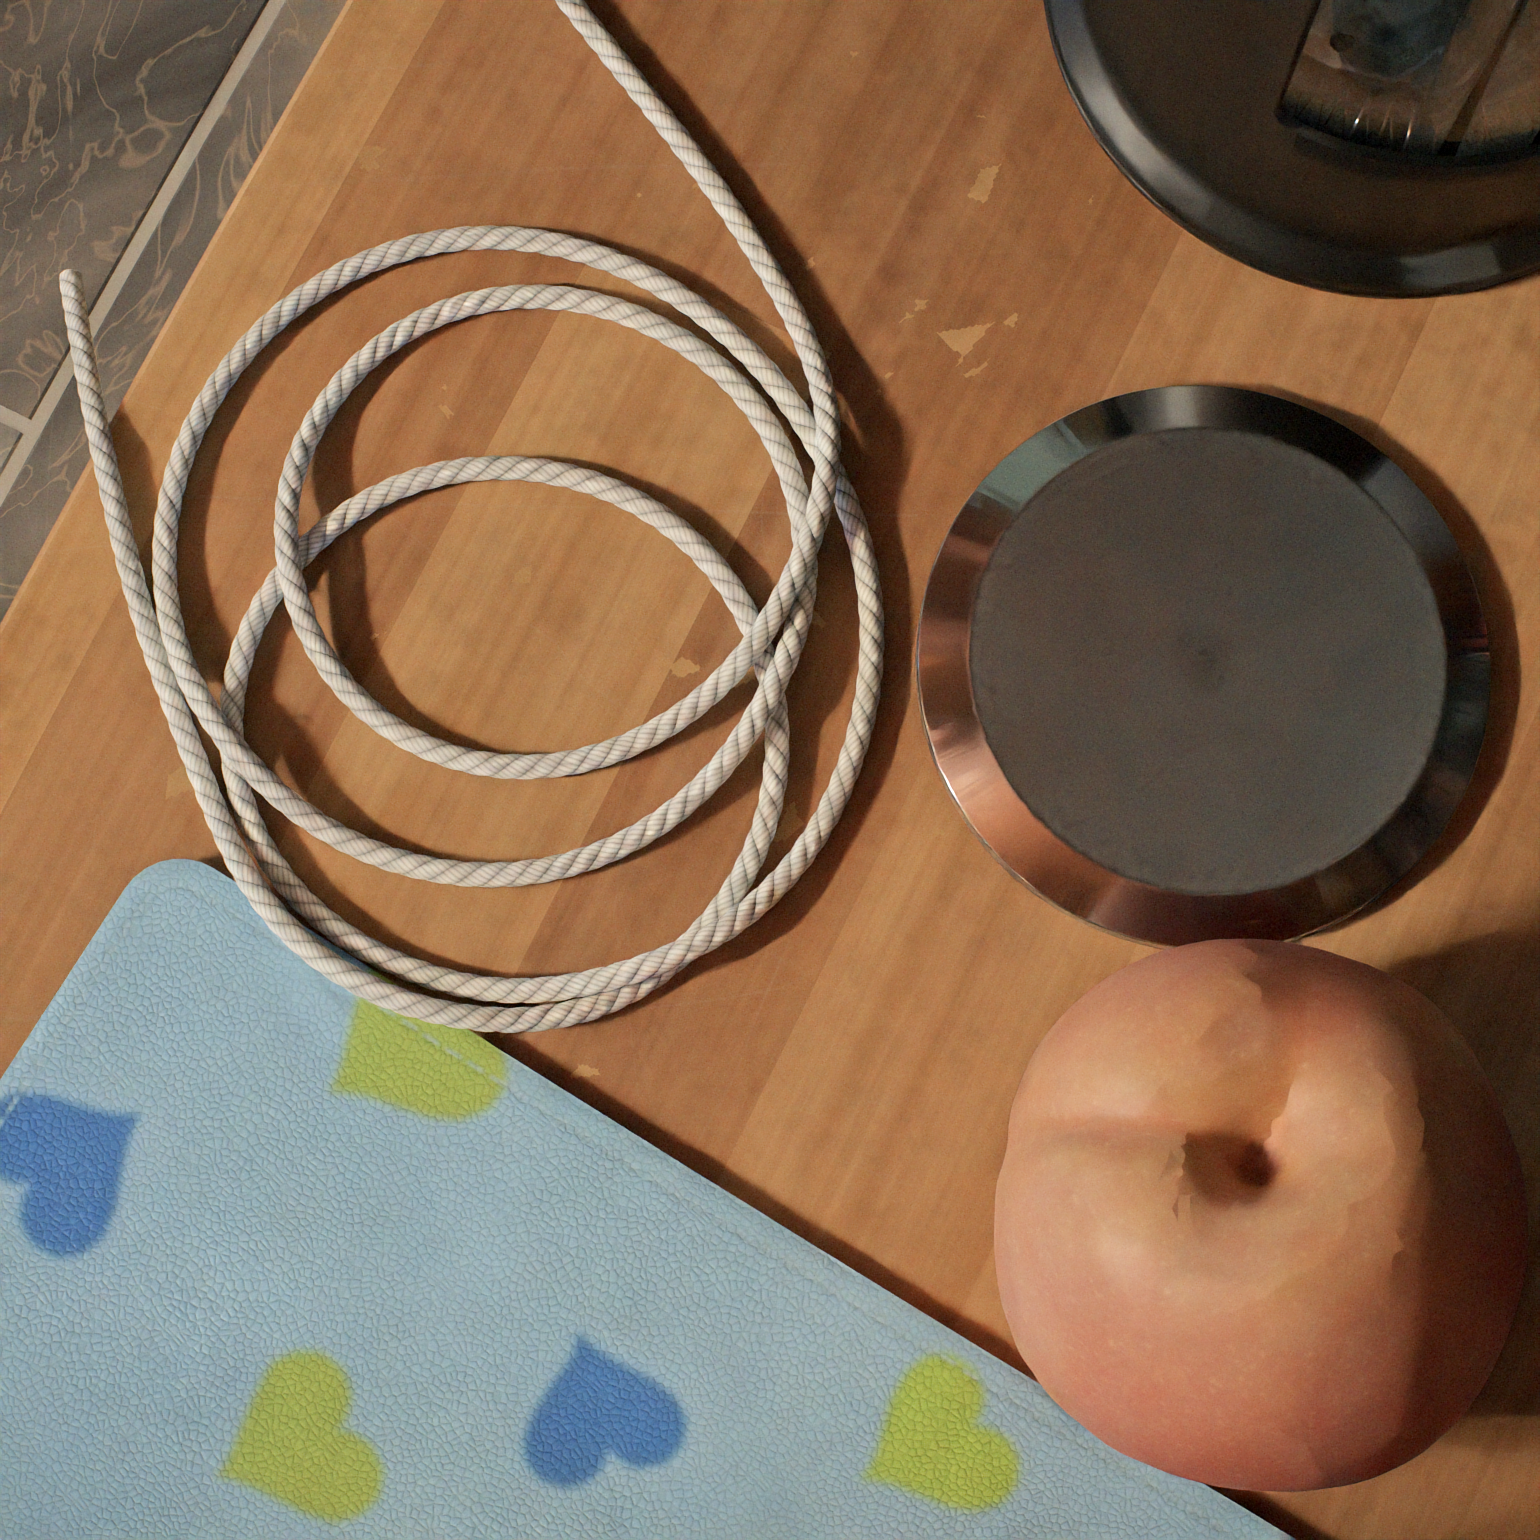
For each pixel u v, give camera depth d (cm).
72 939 58.4
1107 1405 51.6
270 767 59.0
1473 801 59.3
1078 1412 52.6
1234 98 57.0
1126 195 61.3
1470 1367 51.4
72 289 61.4
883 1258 57.6
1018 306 60.9
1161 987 52.3
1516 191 58.3
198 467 60.0
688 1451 56.6
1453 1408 51.8
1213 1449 51.1
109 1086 57.6
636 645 59.6
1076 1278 51.0
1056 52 61.5
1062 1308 51.4
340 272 60.4
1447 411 60.7
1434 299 61.1
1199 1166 50.9
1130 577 59.3
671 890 58.7
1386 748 58.8
